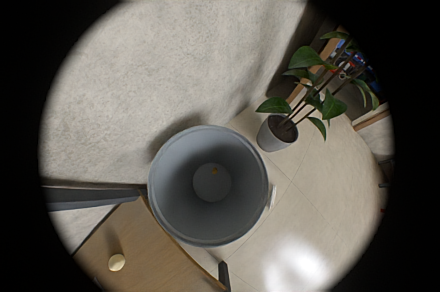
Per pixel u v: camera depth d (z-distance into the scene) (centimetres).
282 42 28.0
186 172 37.3
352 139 58.6
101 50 5.4
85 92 6.8
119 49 6.8
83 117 8.3
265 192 17.9
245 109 62.8
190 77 18.8
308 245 32.5
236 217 20.9
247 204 21.9
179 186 30.9
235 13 11.0
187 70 16.9
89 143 11.0
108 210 25.4
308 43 47.3
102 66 6.7
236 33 15.5
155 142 25.9
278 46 29.0
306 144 54.4
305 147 53.6
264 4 10.8
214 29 12.4
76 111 7.0
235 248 34.9
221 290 17.6
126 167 22.4
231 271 30.4
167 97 18.7
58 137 6.1
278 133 38.5
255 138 54.9
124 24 5.0
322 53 21.6
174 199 24.4
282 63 46.3
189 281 18.8
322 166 48.8
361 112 81.7
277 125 39.8
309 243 32.9
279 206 41.6
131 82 11.2
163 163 22.0
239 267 31.1
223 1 8.2
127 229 23.8
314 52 10.5
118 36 5.6
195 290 17.4
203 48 14.8
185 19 8.6
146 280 17.3
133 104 14.0
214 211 30.7
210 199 43.0
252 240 36.2
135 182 30.1
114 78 8.9
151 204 16.1
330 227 34.6
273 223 38.7
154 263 20.3
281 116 42.6
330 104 13.7
